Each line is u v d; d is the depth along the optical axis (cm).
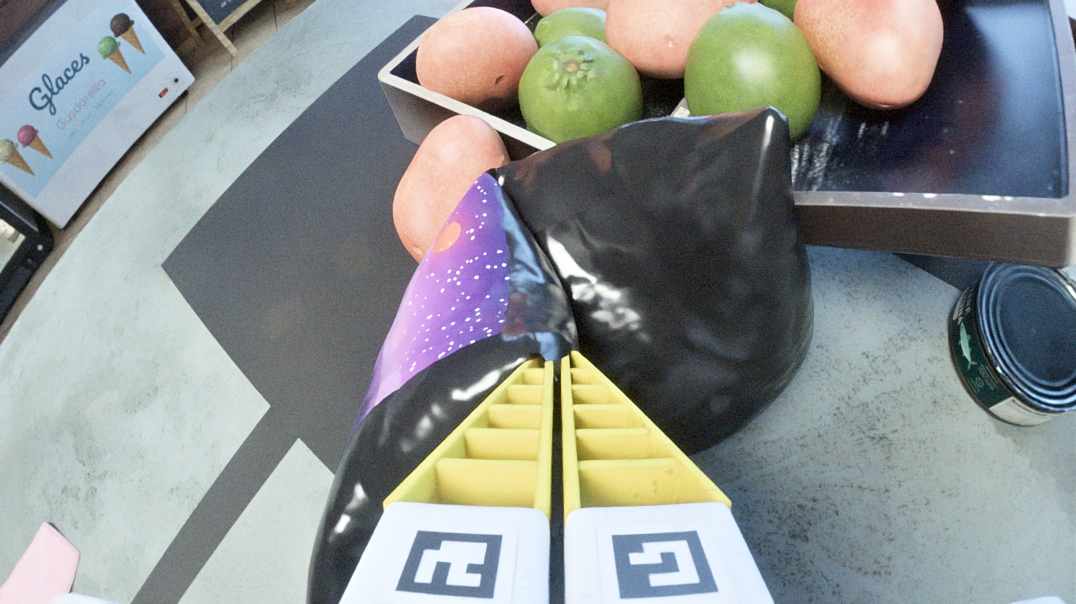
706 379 17.4
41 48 144.5
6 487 27.0
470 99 26.1
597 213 18.5
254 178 36.1
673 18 21.6
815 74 17.7
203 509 23.8
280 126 39.4
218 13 216.7
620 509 6.0
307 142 36.7
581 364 12.5
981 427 18.5
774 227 13.4
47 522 24.8
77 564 22.9
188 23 234.7
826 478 19.4
